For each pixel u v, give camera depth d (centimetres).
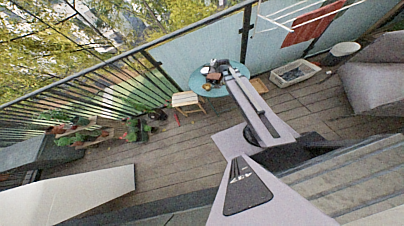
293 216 6.1
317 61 157.9
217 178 123.5
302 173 23.7
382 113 84.7
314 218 5.5
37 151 144.7
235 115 152.1
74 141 145.9
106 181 114.7
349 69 103.2
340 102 126.9
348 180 21.5
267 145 36.1
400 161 20.9
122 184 127.0
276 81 151.9
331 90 135.3
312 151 42.7
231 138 54.4
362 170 21.6
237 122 146.9
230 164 33.8
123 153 170.1
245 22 90.1
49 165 178.4
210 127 153.3
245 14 85.3
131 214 128.9
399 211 39.0
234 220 7.7
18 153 152.2
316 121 124.3
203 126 156.7
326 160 23.7
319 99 134.1
